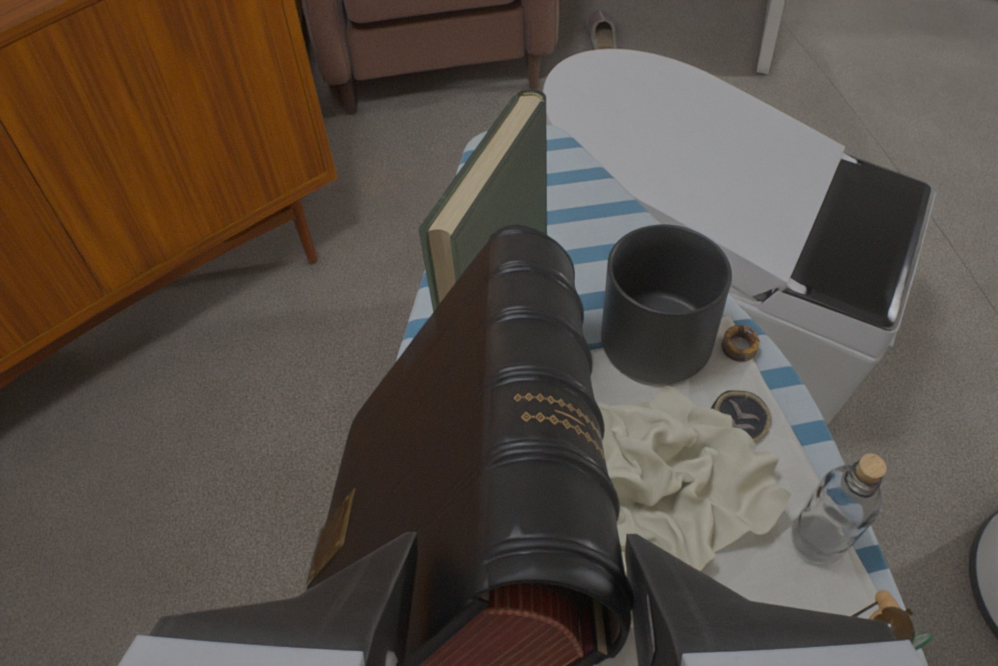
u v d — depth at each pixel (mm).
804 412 537
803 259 1150
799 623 119
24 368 1454
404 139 2119
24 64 1061
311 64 2393
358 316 1732
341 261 1840
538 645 157
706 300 566
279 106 1437
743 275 1149
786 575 462
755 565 468
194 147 1368
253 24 1288
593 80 1288
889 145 2039
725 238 1137
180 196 1414
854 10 2513
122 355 1695
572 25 2464
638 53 1348
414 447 230
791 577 461
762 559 471
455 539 167
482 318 237
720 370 559
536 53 2077
